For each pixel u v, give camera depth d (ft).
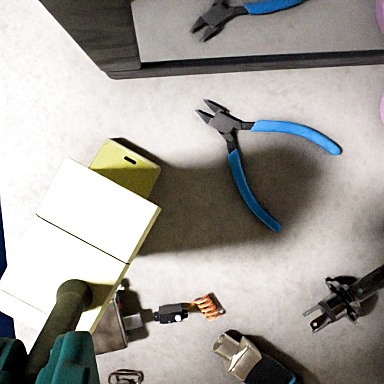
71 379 0.559
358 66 1.655
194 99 1.637
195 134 1.647
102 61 1.164
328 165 1.679
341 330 1.733
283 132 1.643
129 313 1.689
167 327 1.700
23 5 1.582
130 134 1.636
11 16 1.583
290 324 1.722
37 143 1.623
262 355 1.643
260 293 1.706
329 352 1.738
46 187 1.637
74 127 1.625
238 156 1.638
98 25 0.769
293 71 1.645
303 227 1.694
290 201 1.683
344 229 1.702
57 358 0.600
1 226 4.142
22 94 1.607
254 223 1.683
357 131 1.674
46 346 0.667
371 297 1.728
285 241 1.695
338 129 1.670
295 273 1.706
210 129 1.648
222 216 1.676
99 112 1.625
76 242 0.932
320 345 1.734
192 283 1.691
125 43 0.946
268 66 1.508
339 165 1.681
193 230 1.675
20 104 1.609
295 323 1.722
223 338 1.689
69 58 1.604
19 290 0.935
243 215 1.679
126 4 0.663
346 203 1.694
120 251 0.938
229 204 1.673
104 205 0.929
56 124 1.621
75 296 0.875
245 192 1.646
